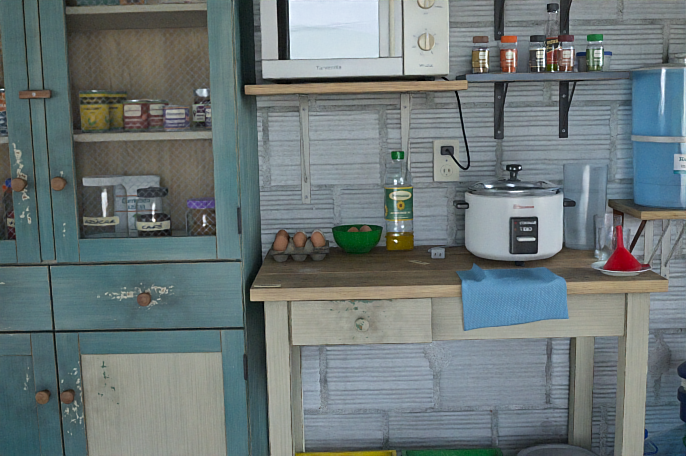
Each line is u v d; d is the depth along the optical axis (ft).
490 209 6.700
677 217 6.913
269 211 7.812
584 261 6.892
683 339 7.986
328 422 8.119
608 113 7.677
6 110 6.199
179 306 6.417
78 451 6.592
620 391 6.456
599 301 6.302
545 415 8.105
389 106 7.695
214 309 6.421
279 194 7.797
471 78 7.006
